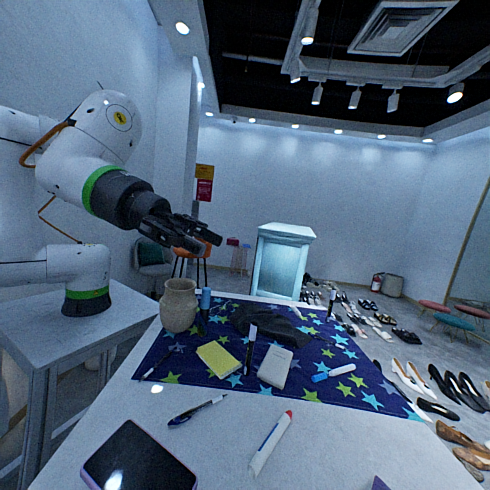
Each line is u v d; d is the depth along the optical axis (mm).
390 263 4240
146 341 606
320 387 528
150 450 354
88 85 1379
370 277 4292
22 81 1022
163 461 342
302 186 4001
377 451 415
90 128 383
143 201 359
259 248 1663
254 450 379
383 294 4091
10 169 628
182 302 605
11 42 984
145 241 2325
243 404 456
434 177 3795
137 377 487
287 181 3987
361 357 663
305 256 1570
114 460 340
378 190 4004
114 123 399
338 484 358
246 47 3381
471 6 2444
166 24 1893
